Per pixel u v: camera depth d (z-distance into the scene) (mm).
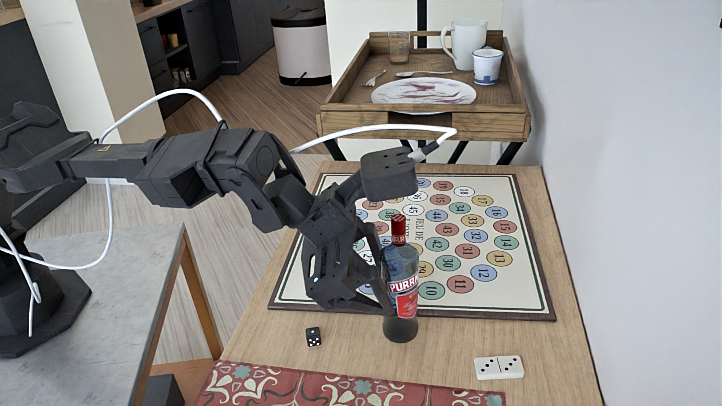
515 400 466
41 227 2208
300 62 3553
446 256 650
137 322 769
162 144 454
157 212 2251
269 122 3088
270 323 576
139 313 786
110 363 700
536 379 485
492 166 864
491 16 1771
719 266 272
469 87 998
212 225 2129
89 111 2315
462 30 1099
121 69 2347
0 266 735
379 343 539
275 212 427
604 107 505
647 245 379
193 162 416
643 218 389
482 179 815
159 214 2235
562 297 579
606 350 463
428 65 1209
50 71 2233
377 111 847
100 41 2191
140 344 728
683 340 310
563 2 717
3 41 2000
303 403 479
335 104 855
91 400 646
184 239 1009
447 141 2070
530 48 1036
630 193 421
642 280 385
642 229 390
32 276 752
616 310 442
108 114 2305
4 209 658
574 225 612
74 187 2458
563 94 703
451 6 1778
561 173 699
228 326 1608
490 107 805
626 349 411
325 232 456
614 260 455
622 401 412
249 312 593
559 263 632
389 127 434
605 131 499
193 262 1050
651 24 383
